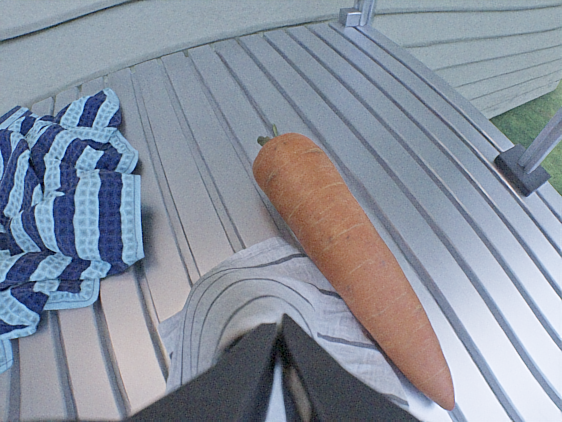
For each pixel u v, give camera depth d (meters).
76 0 0.342
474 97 1.235
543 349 0.200
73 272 0.212
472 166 0.313
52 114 0.355
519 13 0.899
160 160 0.299
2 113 0.391
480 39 0.920
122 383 0.184
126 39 0.434
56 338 0.198
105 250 0.210
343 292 0.203
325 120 0.340
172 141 0.313
